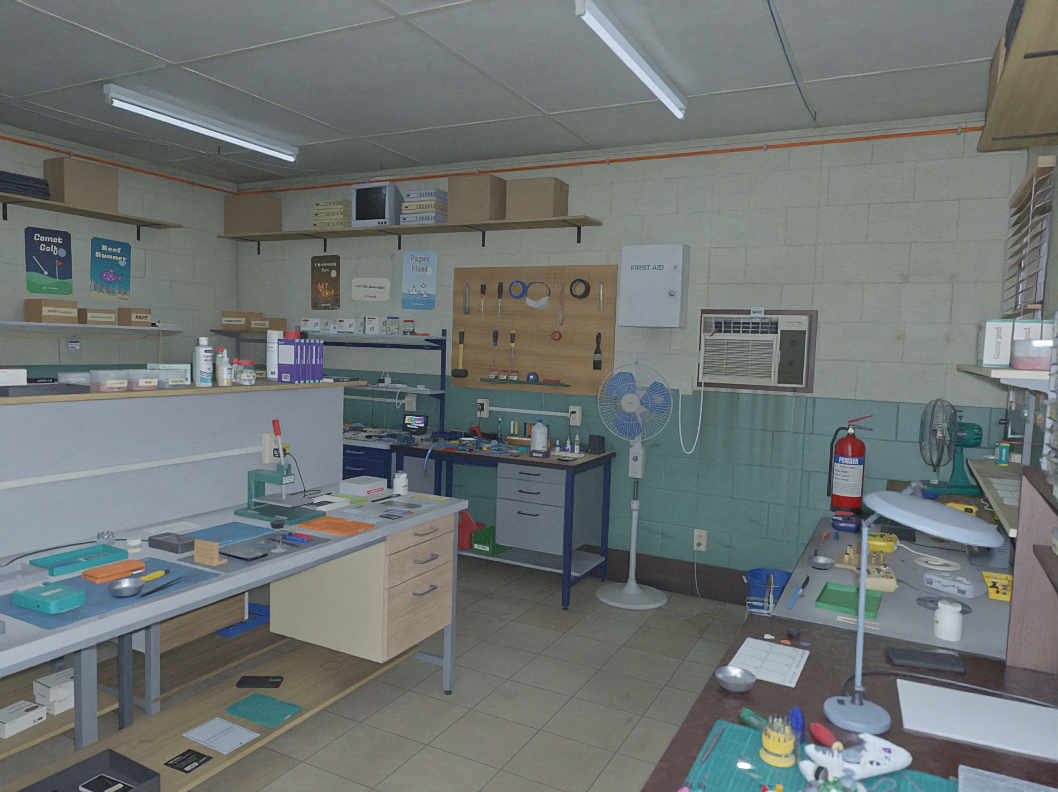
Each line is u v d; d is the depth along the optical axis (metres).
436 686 3.064
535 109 3.668
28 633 1.528
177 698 2.892
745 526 4.133
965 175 3.559
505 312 4.726
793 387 3.888
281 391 2.899
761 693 1.477
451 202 4.615
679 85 3.281
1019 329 2.148
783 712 1.402
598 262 4.449
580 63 3.064
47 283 4.575
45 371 4.600
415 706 2.891
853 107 3.496
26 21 2.829
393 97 3.575
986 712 1.419
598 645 3.539
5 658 1.439
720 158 4.085
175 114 3.832
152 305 5.220
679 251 4.067
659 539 4.368
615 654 3.442
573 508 4.068
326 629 2.709
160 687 2.644
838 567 2.367
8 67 3.338
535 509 4.037
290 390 2.941
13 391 1.916
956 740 1.321
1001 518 1.819
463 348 4.887
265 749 2.557
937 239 3.627
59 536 2.165
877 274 3.758
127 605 1.700
